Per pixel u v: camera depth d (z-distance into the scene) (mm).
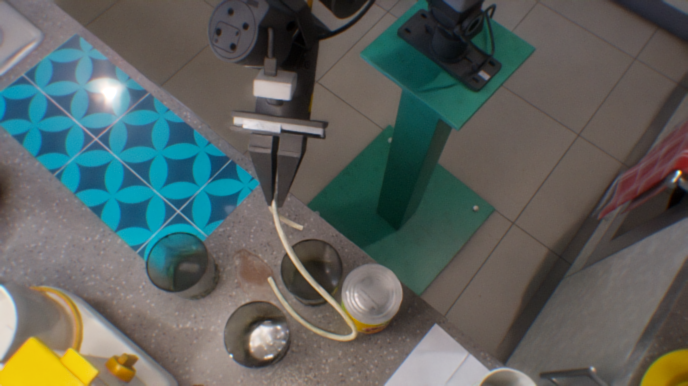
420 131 1092
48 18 912
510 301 1623
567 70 1964
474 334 1583
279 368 686
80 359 487
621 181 1320
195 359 690
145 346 697
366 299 622
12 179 791
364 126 1866
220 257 745
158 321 709
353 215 1719
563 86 1936
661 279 867
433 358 691
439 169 1786
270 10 446
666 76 1955
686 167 1001
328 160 1812
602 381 765
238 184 788
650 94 1924
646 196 1171
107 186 786
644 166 1232
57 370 482
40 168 799
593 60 1982
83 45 888
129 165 800
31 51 884
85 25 2038
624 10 2078
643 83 1942
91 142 815
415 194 1441
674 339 703
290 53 523
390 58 903
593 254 1377
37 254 746
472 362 690
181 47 1998
